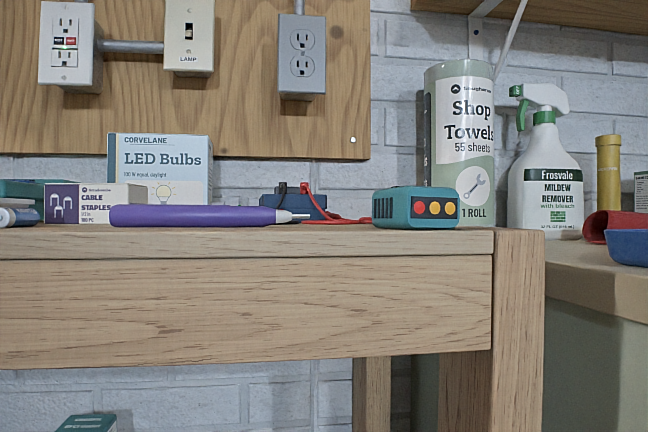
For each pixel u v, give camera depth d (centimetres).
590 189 77.3
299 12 63.6
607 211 54.2
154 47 60.4
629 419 28.4
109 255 23.8
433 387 61.8
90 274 23.9
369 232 26.2
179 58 58.9
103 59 62.4
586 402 32.4
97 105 62.2
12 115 60.3
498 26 75.0
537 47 75.7
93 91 60.6
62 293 23.6
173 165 56.6
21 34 60.5
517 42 75.1
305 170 69.1
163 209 30.9
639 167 79.1
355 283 26.2
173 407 65.8
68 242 23.5
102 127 62.3
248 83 65.7
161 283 24.5
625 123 78.6
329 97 67.6
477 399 29.6
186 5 59.1
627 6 67.8
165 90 63.8
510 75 74.8
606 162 68.1
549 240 65.1
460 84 60.1
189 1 59.2
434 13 72.7
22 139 60.6
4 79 60.2
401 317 26.7
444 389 34.9
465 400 31.3
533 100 66.6
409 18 72.4
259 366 67.9
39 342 23.4
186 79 64.2
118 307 24.1
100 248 23.8
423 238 26.7
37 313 23.4
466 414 31.1
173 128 63.9
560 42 76.5
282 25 59.3
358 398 64.6
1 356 23.1
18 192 42.7
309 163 69.2
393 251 26.4
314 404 69.3
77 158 63.7
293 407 68.7
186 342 24.7
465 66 60.0
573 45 76.9
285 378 69.0
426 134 64.3
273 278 25.5
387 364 60.6
